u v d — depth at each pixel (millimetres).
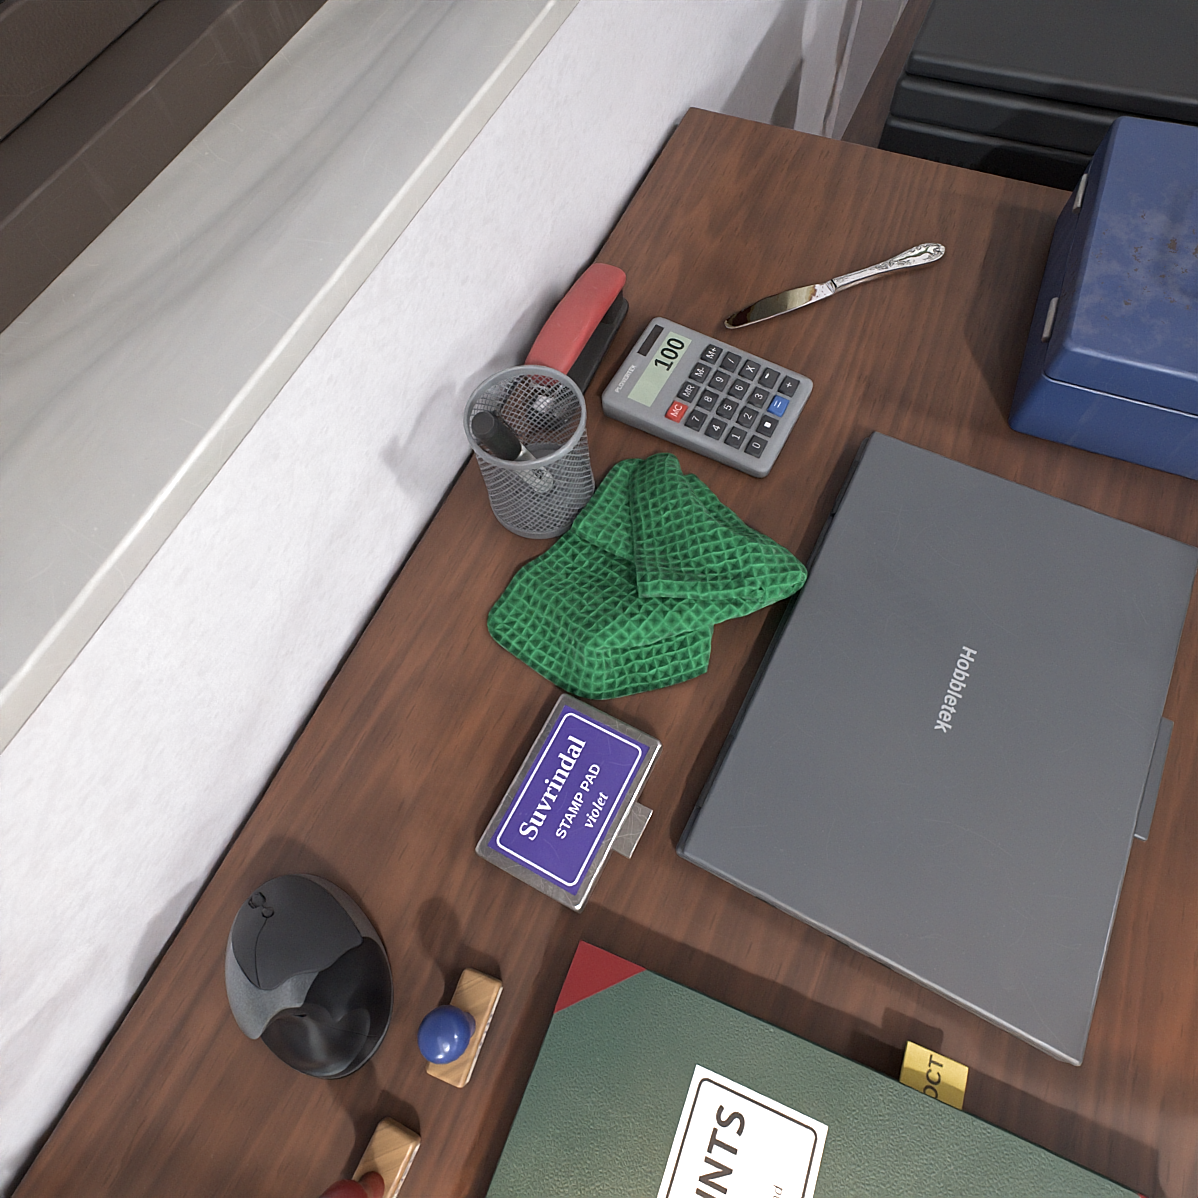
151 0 437
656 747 482
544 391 581
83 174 397
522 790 476
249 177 430
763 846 447
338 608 533
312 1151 417
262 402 376
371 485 515
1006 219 680
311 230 408
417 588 560
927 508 535
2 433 361
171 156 437
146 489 342
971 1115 379
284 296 388
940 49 717
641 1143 383
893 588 511
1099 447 563
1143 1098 404
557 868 455
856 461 558
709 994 437
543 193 588
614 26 596
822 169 723
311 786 503
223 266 400
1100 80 683
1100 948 414
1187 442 530
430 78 458
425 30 479
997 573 511
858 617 504
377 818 492
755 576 501
